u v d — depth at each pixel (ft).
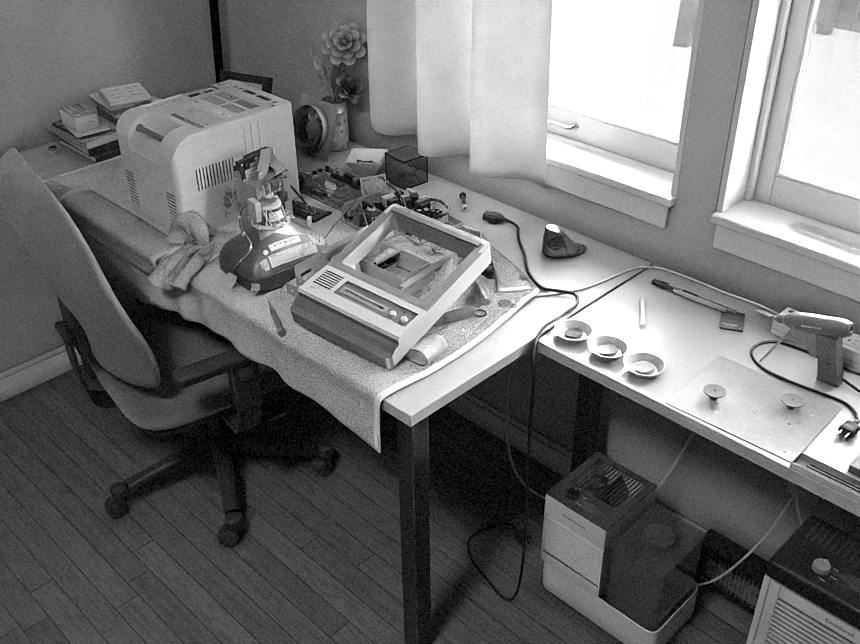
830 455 4.941
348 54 7.941
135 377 6.690
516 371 8.304
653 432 7.397
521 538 7.636
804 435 5.071
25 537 7.827
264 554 7.636
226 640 6.935
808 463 4.884
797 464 4.879
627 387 5.466
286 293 6.356
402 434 5.726
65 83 8.636
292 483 8.332
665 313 6.112
